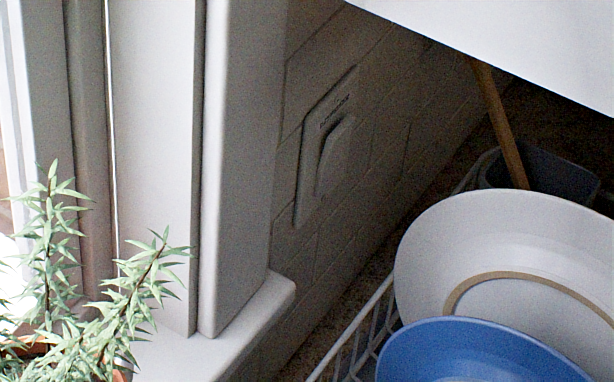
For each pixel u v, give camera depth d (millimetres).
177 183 783
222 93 720
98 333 718
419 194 1220
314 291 1064
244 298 898
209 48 703
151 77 737
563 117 1312
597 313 837
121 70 751
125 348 706
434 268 938
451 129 1216
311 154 891
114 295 702
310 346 1107
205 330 880
